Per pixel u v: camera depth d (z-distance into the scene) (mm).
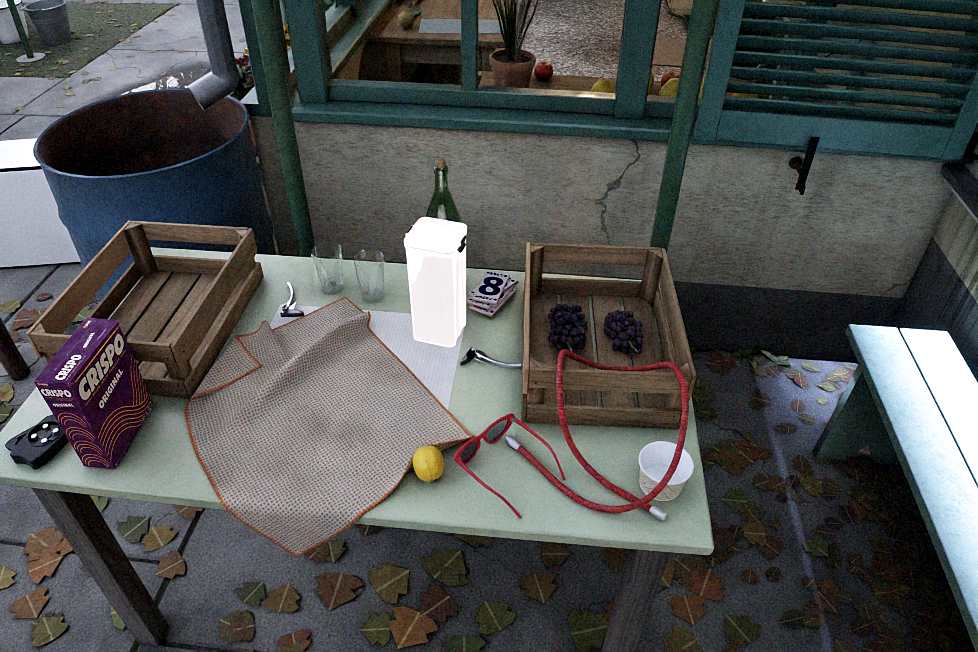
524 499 1182
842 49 1797
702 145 2077
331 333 1445
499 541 1959
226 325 1462
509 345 1479
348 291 1612
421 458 1184
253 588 1831
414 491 1191
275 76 1687
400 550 1932
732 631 1757
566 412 1287
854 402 2022
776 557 1928
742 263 2327
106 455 1185
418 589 1843
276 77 1689
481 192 2252
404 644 1724
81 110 2047
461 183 2239
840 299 2380
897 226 2180
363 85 2117
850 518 2021
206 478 1203
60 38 5082
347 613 1788
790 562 1916
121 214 1801
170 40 5147
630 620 1385
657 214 1844
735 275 2361
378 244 2421
